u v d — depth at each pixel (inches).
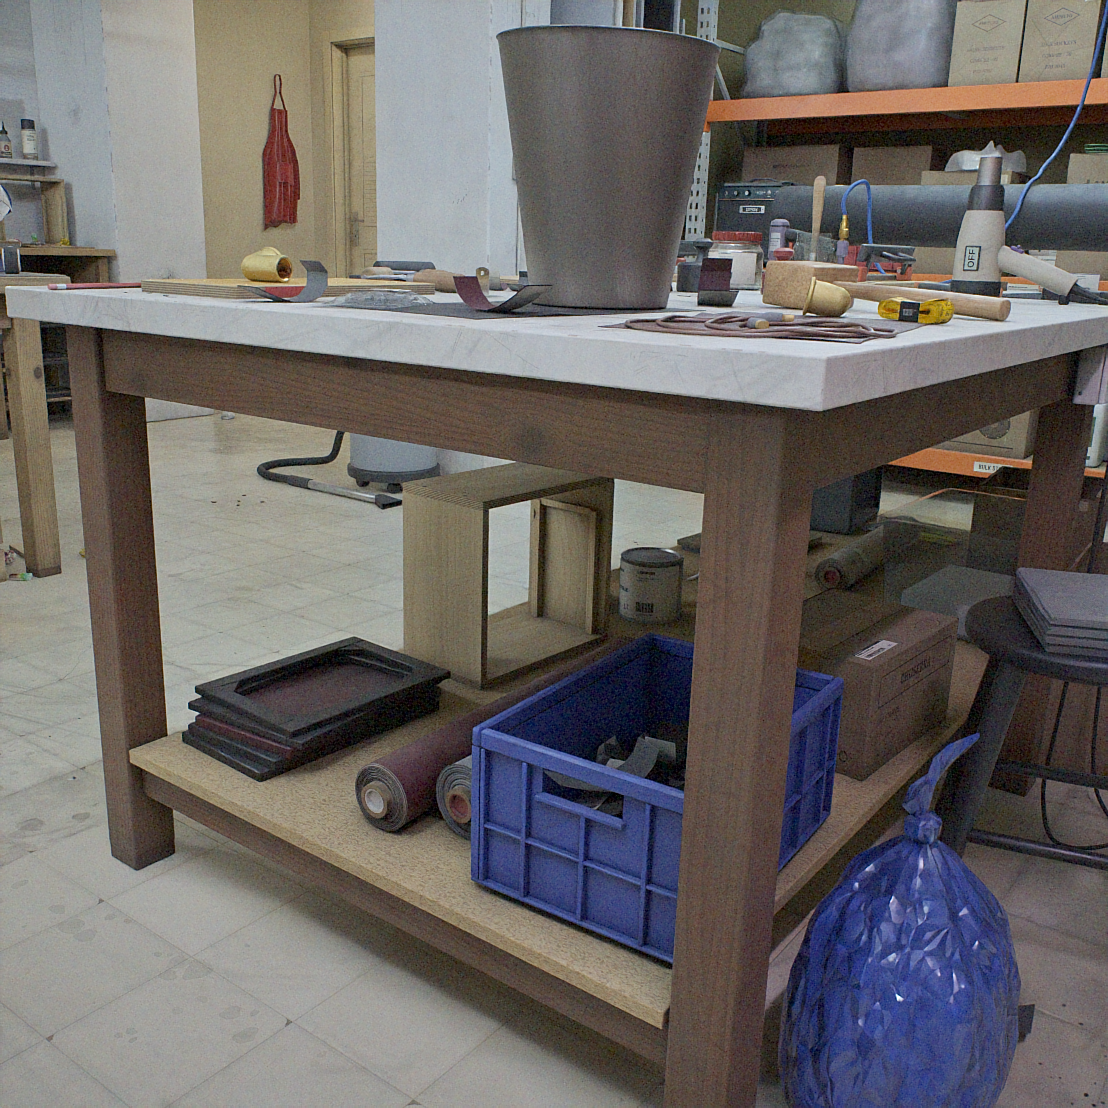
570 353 36.22
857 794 59.43
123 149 203.90
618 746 55.69
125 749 62.32
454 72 158.94
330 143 262.47
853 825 56.42
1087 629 52.57
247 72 249.07
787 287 56.51
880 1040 42.05
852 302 58.70
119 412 58.10
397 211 170.66
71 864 64.94
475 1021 52.81
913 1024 41.62
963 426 50.52
